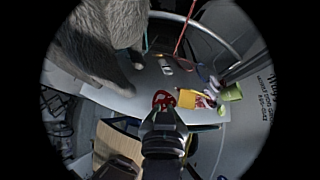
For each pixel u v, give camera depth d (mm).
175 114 152
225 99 282
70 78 251
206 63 892
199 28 165
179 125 90
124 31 56
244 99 229
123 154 208
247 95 201
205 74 360
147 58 342
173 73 320
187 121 241
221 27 348
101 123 253
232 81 305
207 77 353
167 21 5180
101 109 869
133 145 242
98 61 52
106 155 178
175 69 332
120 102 241
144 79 290
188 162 588
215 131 473
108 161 133
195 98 276
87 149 460
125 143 239
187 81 313
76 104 719
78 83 372
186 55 1966
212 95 279
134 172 136
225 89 279
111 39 52
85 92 223
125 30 54
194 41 1320
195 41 1262
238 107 281
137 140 258
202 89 309
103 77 85
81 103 802
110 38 50
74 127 536
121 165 148
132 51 188
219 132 411
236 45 245
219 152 274
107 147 204
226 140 283
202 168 309
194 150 630
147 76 297
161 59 337
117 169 113
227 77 340
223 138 328
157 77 300
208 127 288
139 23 54
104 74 78
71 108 665
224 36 366
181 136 68
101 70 69
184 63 363
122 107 235
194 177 281
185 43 2095
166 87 287
